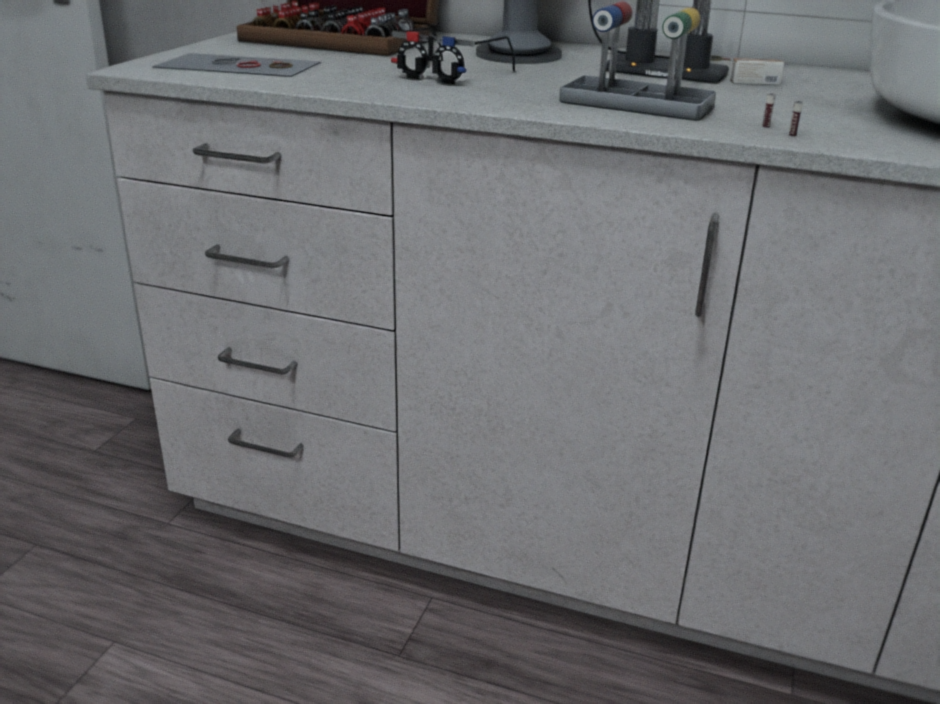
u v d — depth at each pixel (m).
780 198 1.145
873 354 1.193
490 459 1.488
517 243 1.299
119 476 1.990
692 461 1.359
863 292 1.161
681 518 1.411
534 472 1.469
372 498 1.618
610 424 1.380
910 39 1.127
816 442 1.276
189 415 1.685
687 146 1.142
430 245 1.350
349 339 1.478
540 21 1.719
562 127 1.187
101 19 1.906
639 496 1.420
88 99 1.962
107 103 1.436
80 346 2.309
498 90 1.343
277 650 1.562
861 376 1.211
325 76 1.407
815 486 1.307
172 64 1.458
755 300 1.216
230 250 1.481
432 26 1.795
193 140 1.411
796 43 1.577
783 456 1.304
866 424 1.239
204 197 1.452
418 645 1.580
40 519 1.854
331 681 1.506
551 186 1.244
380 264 1.394
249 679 1.505
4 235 2.224
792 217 1.151
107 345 2.275
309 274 1.448
